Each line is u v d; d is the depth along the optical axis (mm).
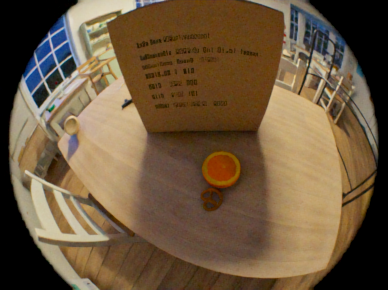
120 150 346
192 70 216
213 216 235
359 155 815
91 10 687
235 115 301
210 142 335
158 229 226
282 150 302
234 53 180
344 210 546
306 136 319
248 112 289
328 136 307
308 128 336
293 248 157
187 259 186
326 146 286
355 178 671
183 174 293
